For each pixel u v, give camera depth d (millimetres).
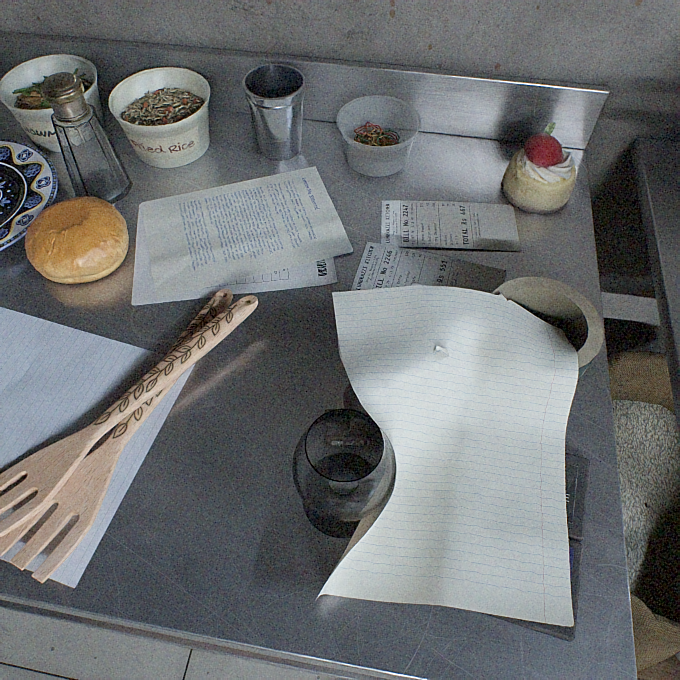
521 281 538
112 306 586
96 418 516
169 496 476
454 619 423
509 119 704
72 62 728
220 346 558
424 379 471
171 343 561
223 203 665
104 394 529
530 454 487
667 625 664
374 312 501
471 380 506
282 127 666
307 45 686
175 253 624
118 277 607
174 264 614
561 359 490
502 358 495
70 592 435
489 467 480
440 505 463
